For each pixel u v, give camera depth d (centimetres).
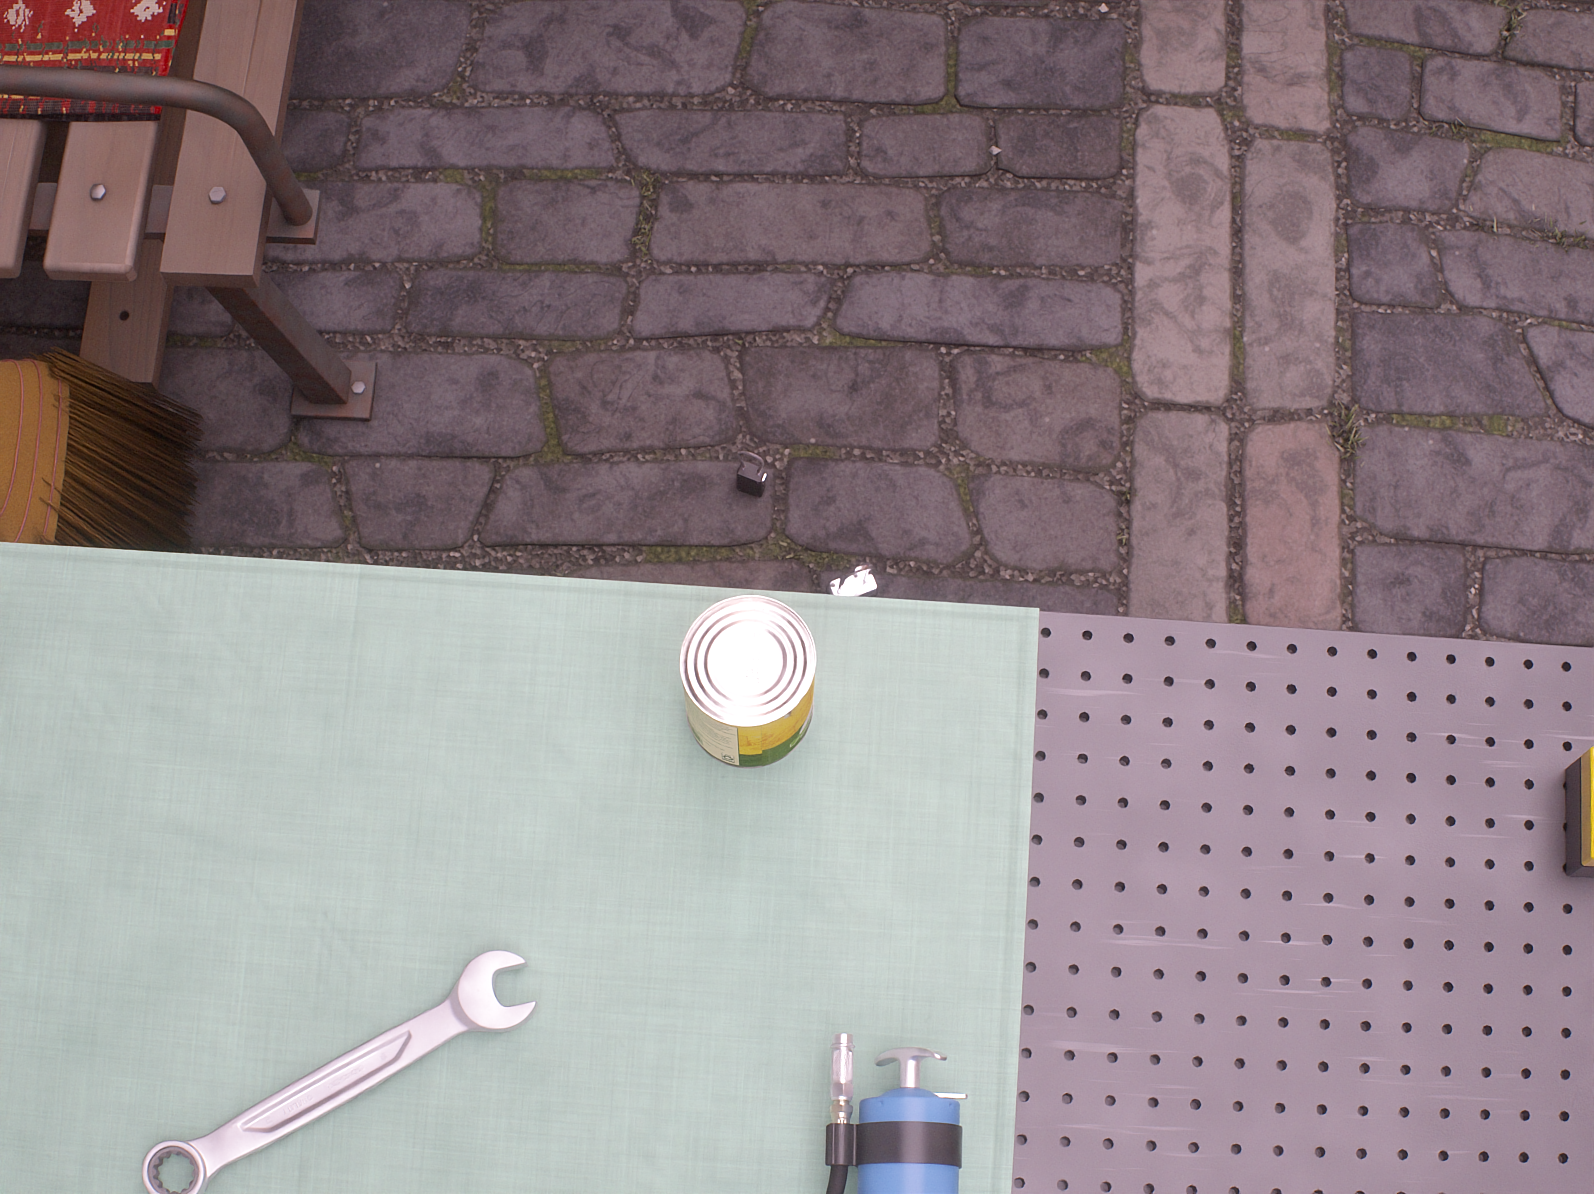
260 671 153.8
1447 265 257.0
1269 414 252.3
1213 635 155.3
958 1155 142.1
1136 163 259.5
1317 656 155.0
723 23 263.4
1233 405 252.5
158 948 149.0
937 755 152.9
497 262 255.8
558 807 151.7
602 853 151.0
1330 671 154.8
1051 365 253.1
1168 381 252.6
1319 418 252.3
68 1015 147.7
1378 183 259.2
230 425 250.2
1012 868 151.1
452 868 150.6
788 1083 147.4
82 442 225.7
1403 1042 148.5
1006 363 253.0
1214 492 249.4
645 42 262.6
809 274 255.3
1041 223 257.4
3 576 155.3
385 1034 146.6
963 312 254.3
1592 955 150.0
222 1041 147.5
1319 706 154.1
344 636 154.5
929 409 251.6
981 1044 148.1
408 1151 145.9
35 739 152.4
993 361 253.0
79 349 252.3
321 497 248.3
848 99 261.1
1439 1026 148.7
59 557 155.7
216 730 152.7
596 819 151.6
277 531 247.3
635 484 249.0
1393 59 263.5
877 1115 141.9
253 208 208.6
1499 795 152.7
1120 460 250.7
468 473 249.0
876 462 250.1
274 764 152.2
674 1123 146.6
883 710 153.7
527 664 154.2
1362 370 253.5
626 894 150.4
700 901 150.3
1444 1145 146.7
